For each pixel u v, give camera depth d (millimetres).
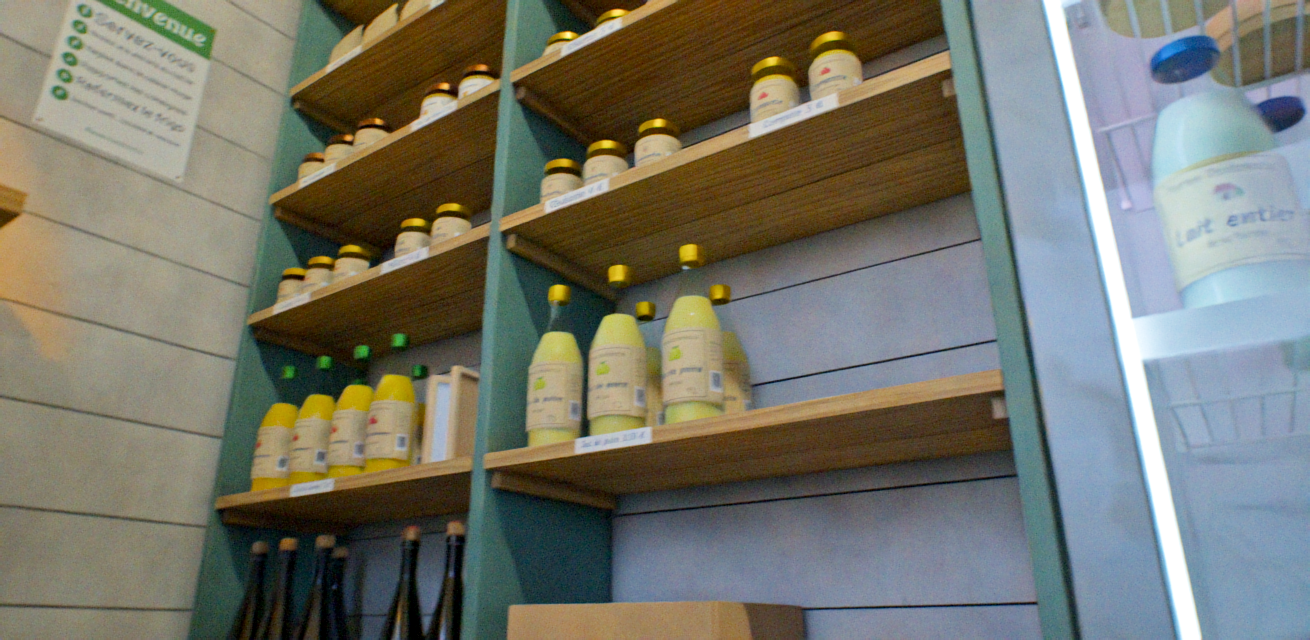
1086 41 1173
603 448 1149
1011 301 887
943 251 1292
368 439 1513
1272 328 526
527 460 1228
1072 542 498
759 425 1019
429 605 1723
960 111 987
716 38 1414
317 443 1645
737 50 1444
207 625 1645
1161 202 639
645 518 1472
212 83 1965
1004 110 604
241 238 1947
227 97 1990
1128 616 471
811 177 1254
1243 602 890
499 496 1293
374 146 1749
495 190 1465
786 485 1333
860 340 1331
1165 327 562
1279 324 525
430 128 1666
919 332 1277
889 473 1241
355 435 1578
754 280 1485
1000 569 1114
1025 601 1085
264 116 2064
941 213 1314
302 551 1846
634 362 1228
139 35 1839
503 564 1270
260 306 1887
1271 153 597
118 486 1618
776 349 1417
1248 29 749
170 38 1898
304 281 1821
